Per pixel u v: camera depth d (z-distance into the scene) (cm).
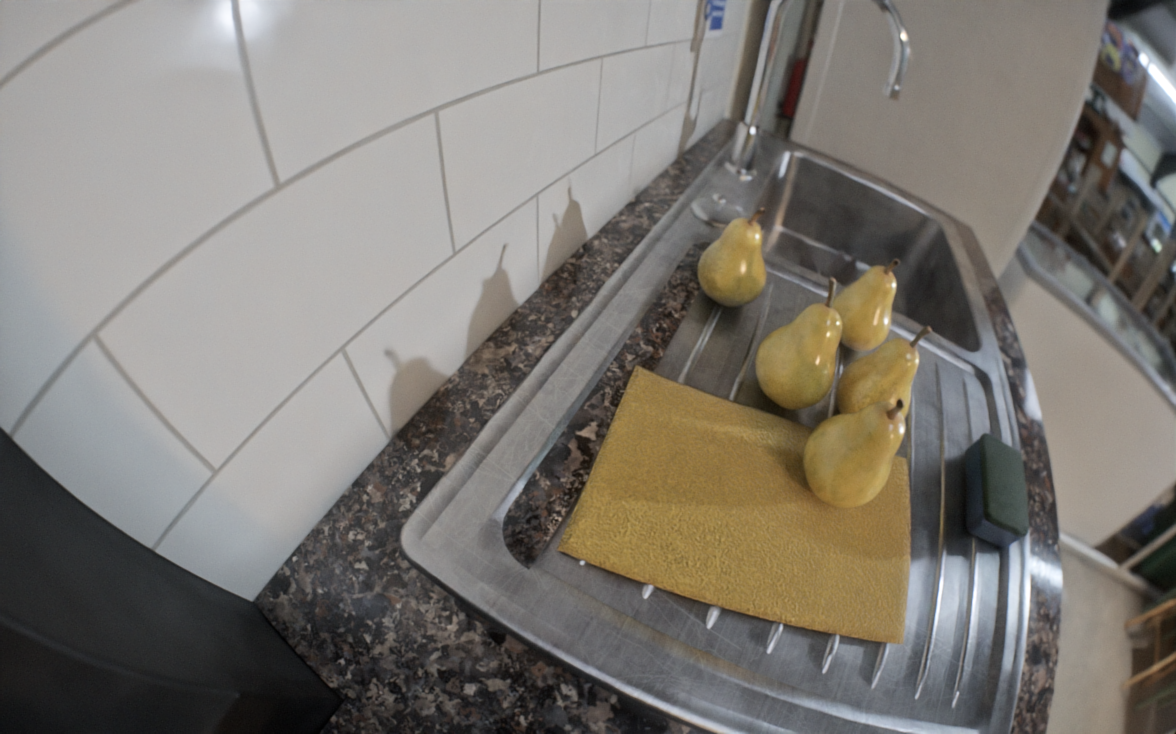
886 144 77.4
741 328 40.0
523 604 22.6
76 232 7.0
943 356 39.4
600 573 24.7
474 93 22.6
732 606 22.9
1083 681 47.7
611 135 41.4
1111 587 69.9
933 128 67.9
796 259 78.8
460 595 22.5
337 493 25.7
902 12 55.7
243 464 17.6
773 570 24.4
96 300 8.5
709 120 75.3
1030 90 46.2
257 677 12.1
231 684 9.7
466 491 27.2
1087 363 65.9
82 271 7.6
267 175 13.9
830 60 72.7
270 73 11.7
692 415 32.6
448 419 31.1
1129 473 61.7
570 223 41.9
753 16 79.5
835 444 24.9
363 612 21.1
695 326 39.8
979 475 26.4
